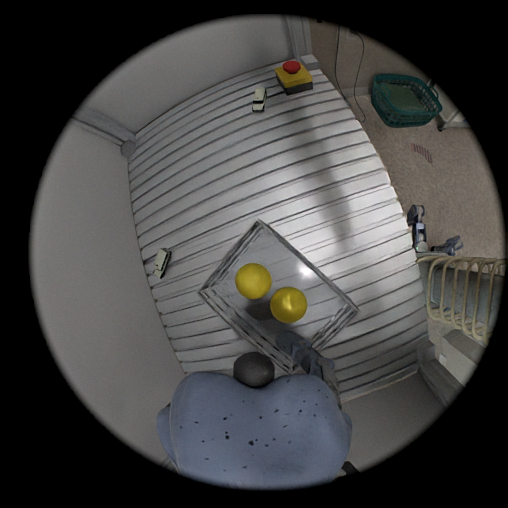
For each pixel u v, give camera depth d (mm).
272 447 50
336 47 637
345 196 406
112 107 349
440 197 1010
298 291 378
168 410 78
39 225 199
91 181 358
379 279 403
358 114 1102
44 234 212
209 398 64
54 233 239
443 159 986
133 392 297
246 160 441
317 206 419
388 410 298
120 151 480
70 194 289
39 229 199
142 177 498
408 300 383
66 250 265
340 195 407
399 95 920
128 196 497
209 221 458
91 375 224
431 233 1034
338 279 410
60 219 258
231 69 415
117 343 325
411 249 379
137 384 320
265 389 75
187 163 469
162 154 485
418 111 792
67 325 221
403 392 327
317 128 423
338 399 104
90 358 242
